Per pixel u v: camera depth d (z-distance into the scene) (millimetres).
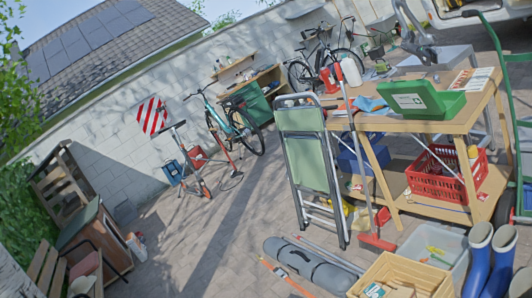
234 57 5613
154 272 2789
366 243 1797
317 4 6348
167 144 5147
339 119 1757
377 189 1994
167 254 3009
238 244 2597
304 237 2261
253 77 5303
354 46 6941
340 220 1882
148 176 5021
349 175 2366
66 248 2655
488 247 1083
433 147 1832
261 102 5340
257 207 3036
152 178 5054
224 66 5536
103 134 4638
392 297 1137
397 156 2249
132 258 3292
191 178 4944
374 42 7250
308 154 1974
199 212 3591
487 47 3713
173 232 3425
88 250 2769
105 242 2856
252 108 5268
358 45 6696
